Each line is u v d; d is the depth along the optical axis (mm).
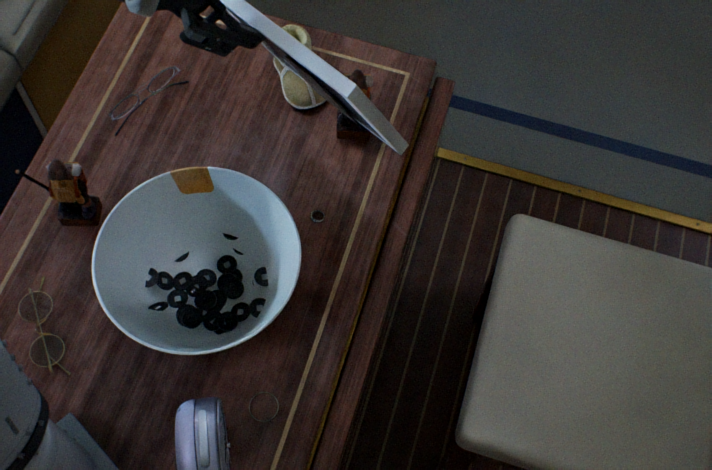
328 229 1162
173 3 789
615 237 2018
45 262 1120
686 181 2092
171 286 1093
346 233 1161
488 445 1320
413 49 2239
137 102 1242
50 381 1048
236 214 1089
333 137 1231
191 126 1227
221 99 1251
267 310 1042
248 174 1196
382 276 1174
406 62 1299
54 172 1038
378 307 1153
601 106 2184
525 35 2279
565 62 2243
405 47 2241
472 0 2326
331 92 959
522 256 1468
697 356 1400
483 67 2223
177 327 1075
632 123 2164
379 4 2303
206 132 1224
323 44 1307
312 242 1152
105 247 1007
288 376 1065
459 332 1889
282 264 1051
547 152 2111
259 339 1085
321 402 1052
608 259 1473
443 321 1899
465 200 2044
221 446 912
